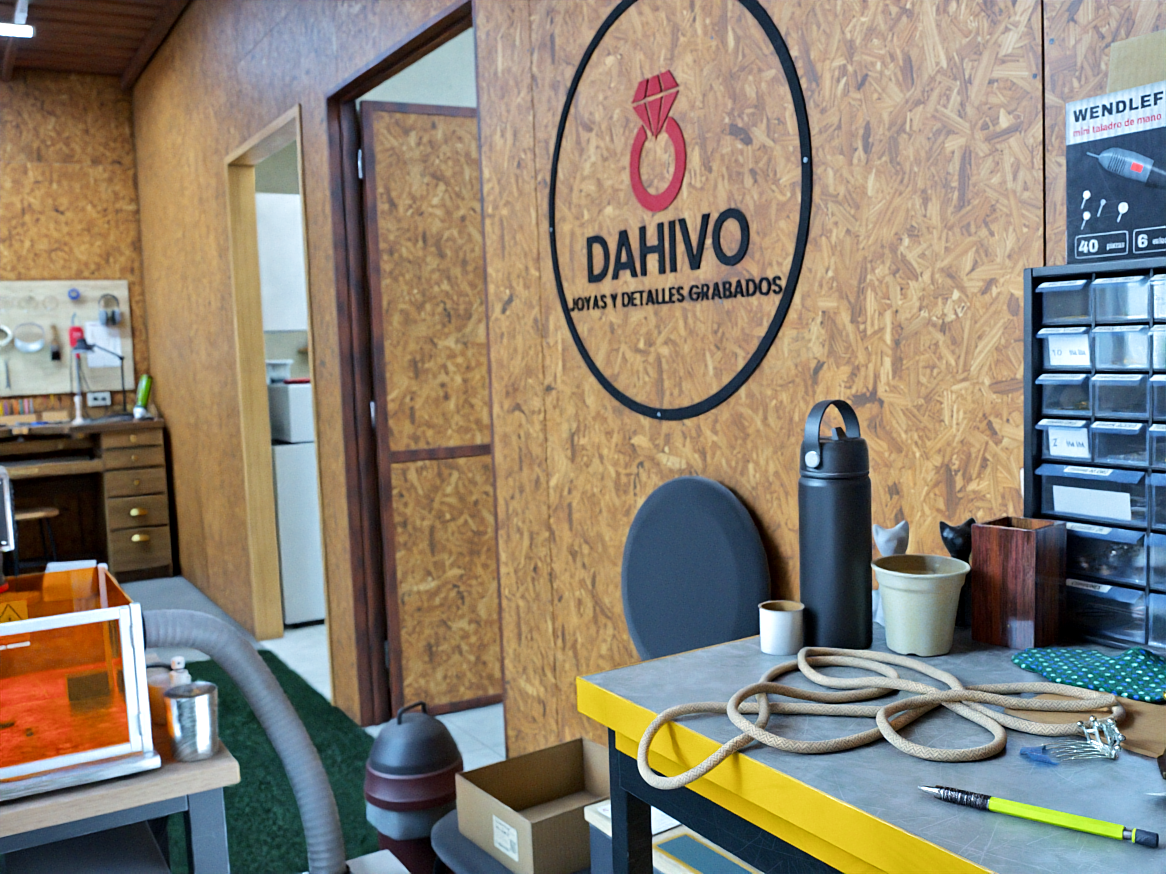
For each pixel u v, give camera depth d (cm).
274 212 466.0
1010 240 128.2
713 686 96.3
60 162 617.7
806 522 105.8
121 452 591.2
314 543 486.8
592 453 215.0
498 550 255.2
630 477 203.8
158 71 562.1
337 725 357.8
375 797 235.2
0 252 604.3
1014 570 103.1
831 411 156.6
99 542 633.5
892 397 146.3
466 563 365.2
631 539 193.4
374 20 296.0
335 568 365.0
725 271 174.8
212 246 483.8
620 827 101.8
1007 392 130.4
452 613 364.0
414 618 357.8
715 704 88.7
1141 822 66.1
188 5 491.0
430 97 357.0
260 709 169.8
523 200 231.0
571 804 181.4
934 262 138.3
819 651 102.0
